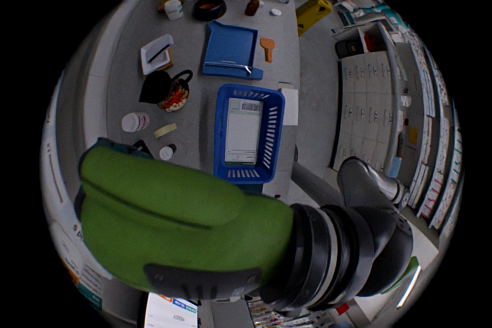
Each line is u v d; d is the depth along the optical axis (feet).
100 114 0.531
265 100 1.226
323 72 4.051
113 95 0.690
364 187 0.373
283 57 1.105
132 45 0.576
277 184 1.673
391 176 2.652
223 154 1.362
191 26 0.732
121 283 0.468
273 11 0.764
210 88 1.092
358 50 2.701
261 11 0.786
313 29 3.131
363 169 0.633
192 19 0.683
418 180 1.846
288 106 1.256
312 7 0.895
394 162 2.646
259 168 1.476
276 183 1.664
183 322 0.627
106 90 0.586
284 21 0.888
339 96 4.575
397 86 1.684
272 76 1.175
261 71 1.055
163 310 0.511
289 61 1.135
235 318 2.917
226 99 1.161
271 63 1.114
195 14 0.593
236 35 0.880
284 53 1.087
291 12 0.819
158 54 0.687
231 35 0.870
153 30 0.590
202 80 1.041
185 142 1.223
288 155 1.559
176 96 0.820
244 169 1.437
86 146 0.417
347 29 2.391
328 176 5.652
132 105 0.906
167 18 0.563
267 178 1.334
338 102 4.707
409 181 2.462
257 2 0.652
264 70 1.133
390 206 0.208
